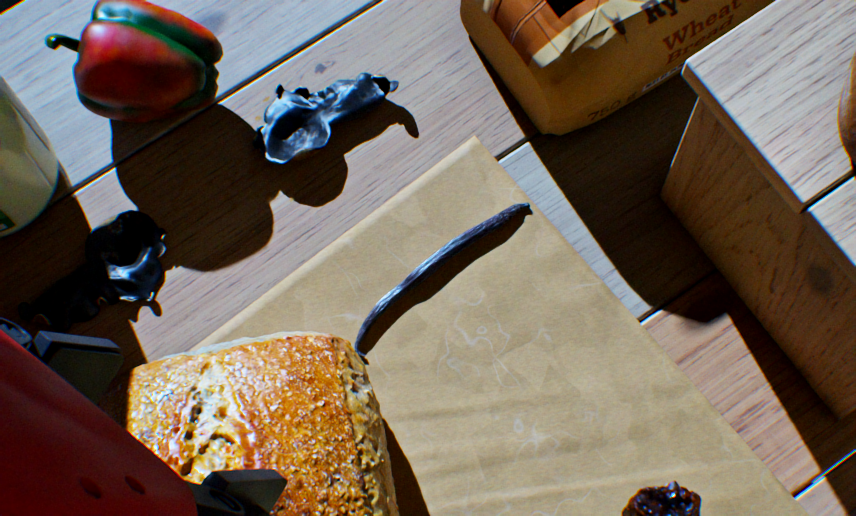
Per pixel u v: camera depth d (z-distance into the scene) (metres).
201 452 0.772
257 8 0.968
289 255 0.913
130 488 0.310
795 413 0.879
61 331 0.894
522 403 0.881
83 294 0.894
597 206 0.923
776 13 0.753
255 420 0.779
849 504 0.862
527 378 0.886
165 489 0.324
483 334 0.894
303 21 0.965
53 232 0.918
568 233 0.917
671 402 0.881
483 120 0.942
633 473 0.868
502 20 0.885
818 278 0.781
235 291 0.905
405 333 0.896
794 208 0.732
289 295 0.904
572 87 0.868
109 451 0.319
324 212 0.922
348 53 0.957
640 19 0.858
